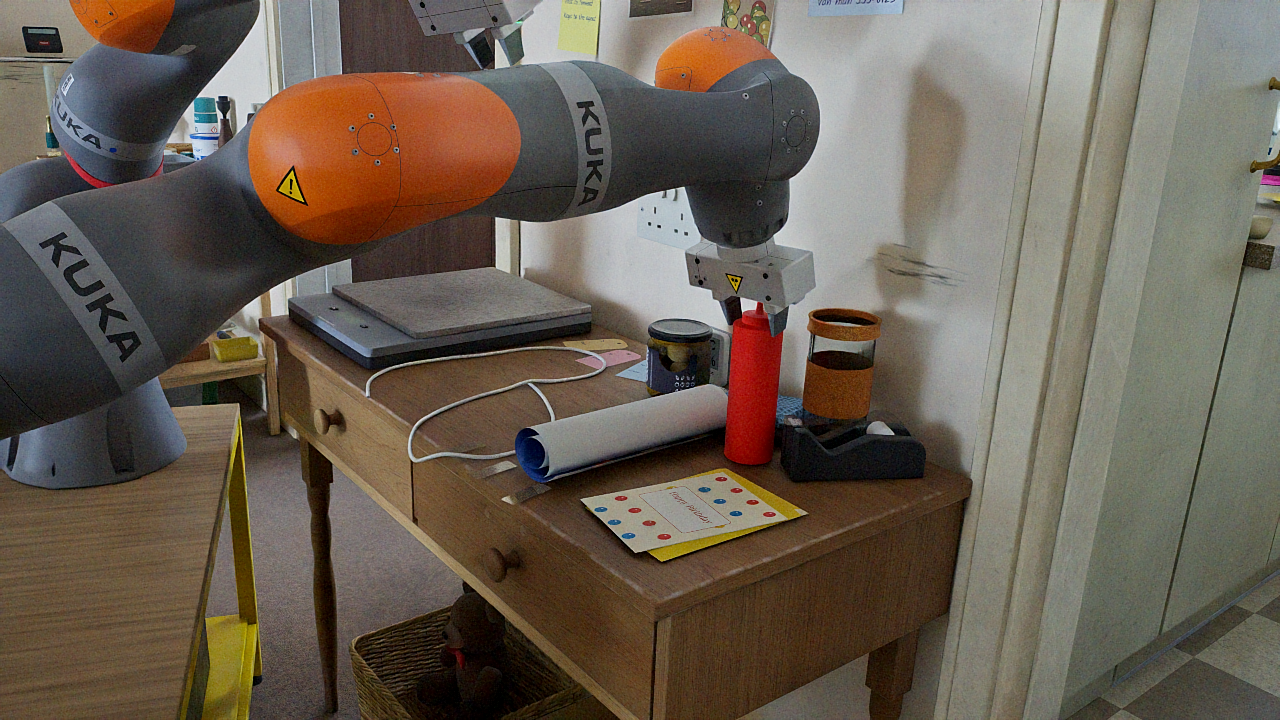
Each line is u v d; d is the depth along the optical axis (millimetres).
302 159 686
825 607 1018
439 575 2302
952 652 1178
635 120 854
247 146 727
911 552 1091
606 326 1671
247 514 1789
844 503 1044
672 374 1283
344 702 1857
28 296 619
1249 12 1454
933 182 1123
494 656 1781
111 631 1088
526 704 1854
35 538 1273
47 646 1057
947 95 1091
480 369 1409
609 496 1023
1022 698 1200
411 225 751
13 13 3780
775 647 983
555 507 1008
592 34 1572
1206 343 1673
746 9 1305
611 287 1642
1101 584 1670
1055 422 1068
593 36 1571
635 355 1498
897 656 1171
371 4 2949
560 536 958
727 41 948
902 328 1188
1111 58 946
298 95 694
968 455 1143
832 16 1198
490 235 3402
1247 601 2338
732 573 901
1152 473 1678
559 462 1045
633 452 1123
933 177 1122
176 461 1511
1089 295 1040
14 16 3784
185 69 1226
